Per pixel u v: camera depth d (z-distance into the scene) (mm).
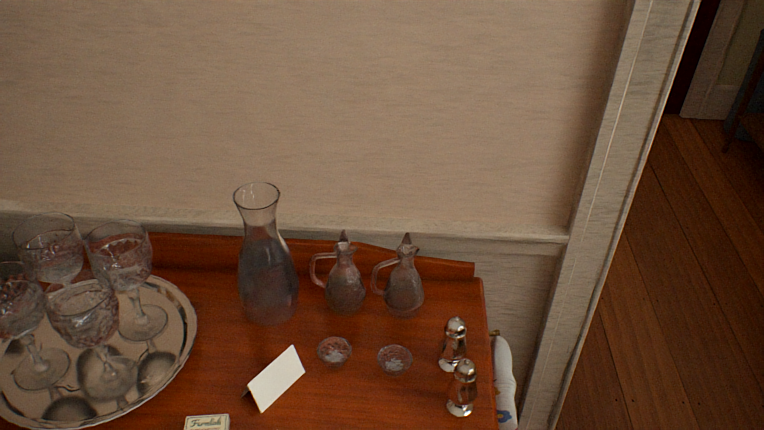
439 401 911
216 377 936
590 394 1877
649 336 2054
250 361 959
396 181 1033
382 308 1048
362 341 993
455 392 862
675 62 867
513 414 993
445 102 938
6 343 953
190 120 979
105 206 1089
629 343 2030
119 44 905
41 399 881
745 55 2948
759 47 2780
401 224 1068
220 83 936
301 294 1069
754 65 2820
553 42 872
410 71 909
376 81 922
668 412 1835
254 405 900
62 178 1063
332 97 942
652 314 2128
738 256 2362
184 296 1021
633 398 1869
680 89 3071
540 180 1018
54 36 902
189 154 1019
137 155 1025
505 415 992
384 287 1085
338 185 1044
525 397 1347
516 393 1374
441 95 931
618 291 2208
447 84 919
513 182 1023
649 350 2009
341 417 888
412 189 1042
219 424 858
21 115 988
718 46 2910
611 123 923
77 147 1021
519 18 853
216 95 949
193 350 973
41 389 894
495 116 949
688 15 826
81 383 903
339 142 991
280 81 929
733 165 2830
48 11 879
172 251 1088
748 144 2968
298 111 960
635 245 2398
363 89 931
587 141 968
